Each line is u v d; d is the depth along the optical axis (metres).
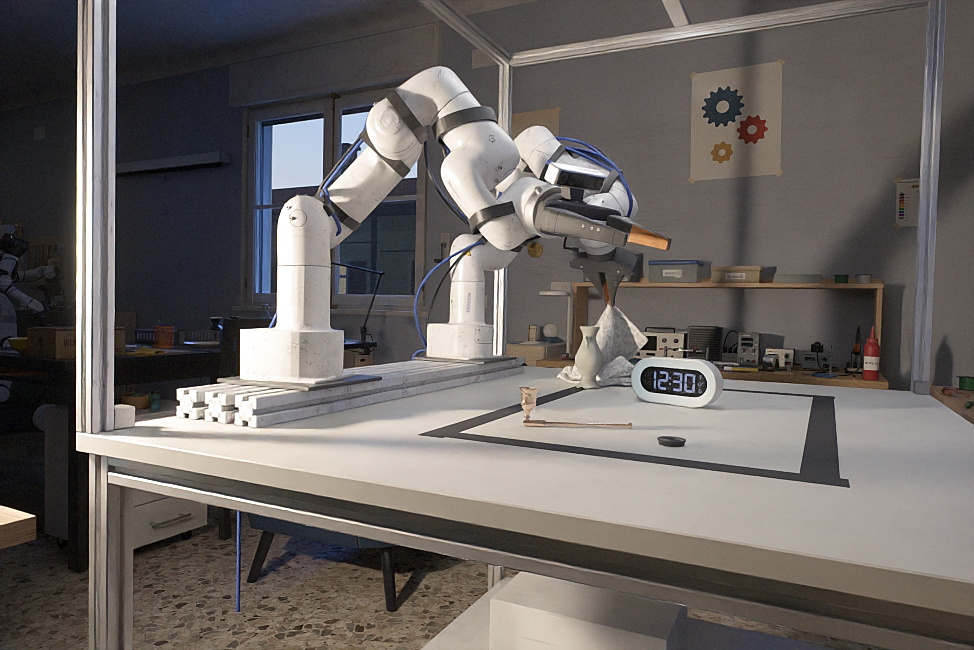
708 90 3.360
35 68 5.309
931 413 1.136
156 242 5.321
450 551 0.596
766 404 1.200
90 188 0.793
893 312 3.010
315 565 2.526
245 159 4.902
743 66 3.283
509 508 0.558
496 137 1.004
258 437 0.808
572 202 0.939
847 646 2.003
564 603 1.417
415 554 2.660
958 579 0.422
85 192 0.803
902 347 2.996
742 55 3.284
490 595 1.768
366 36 4.334
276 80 4.630
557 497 0.582
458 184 0.995
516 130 3.852
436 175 4.107
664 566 0.512
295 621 2.080
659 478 0.655
